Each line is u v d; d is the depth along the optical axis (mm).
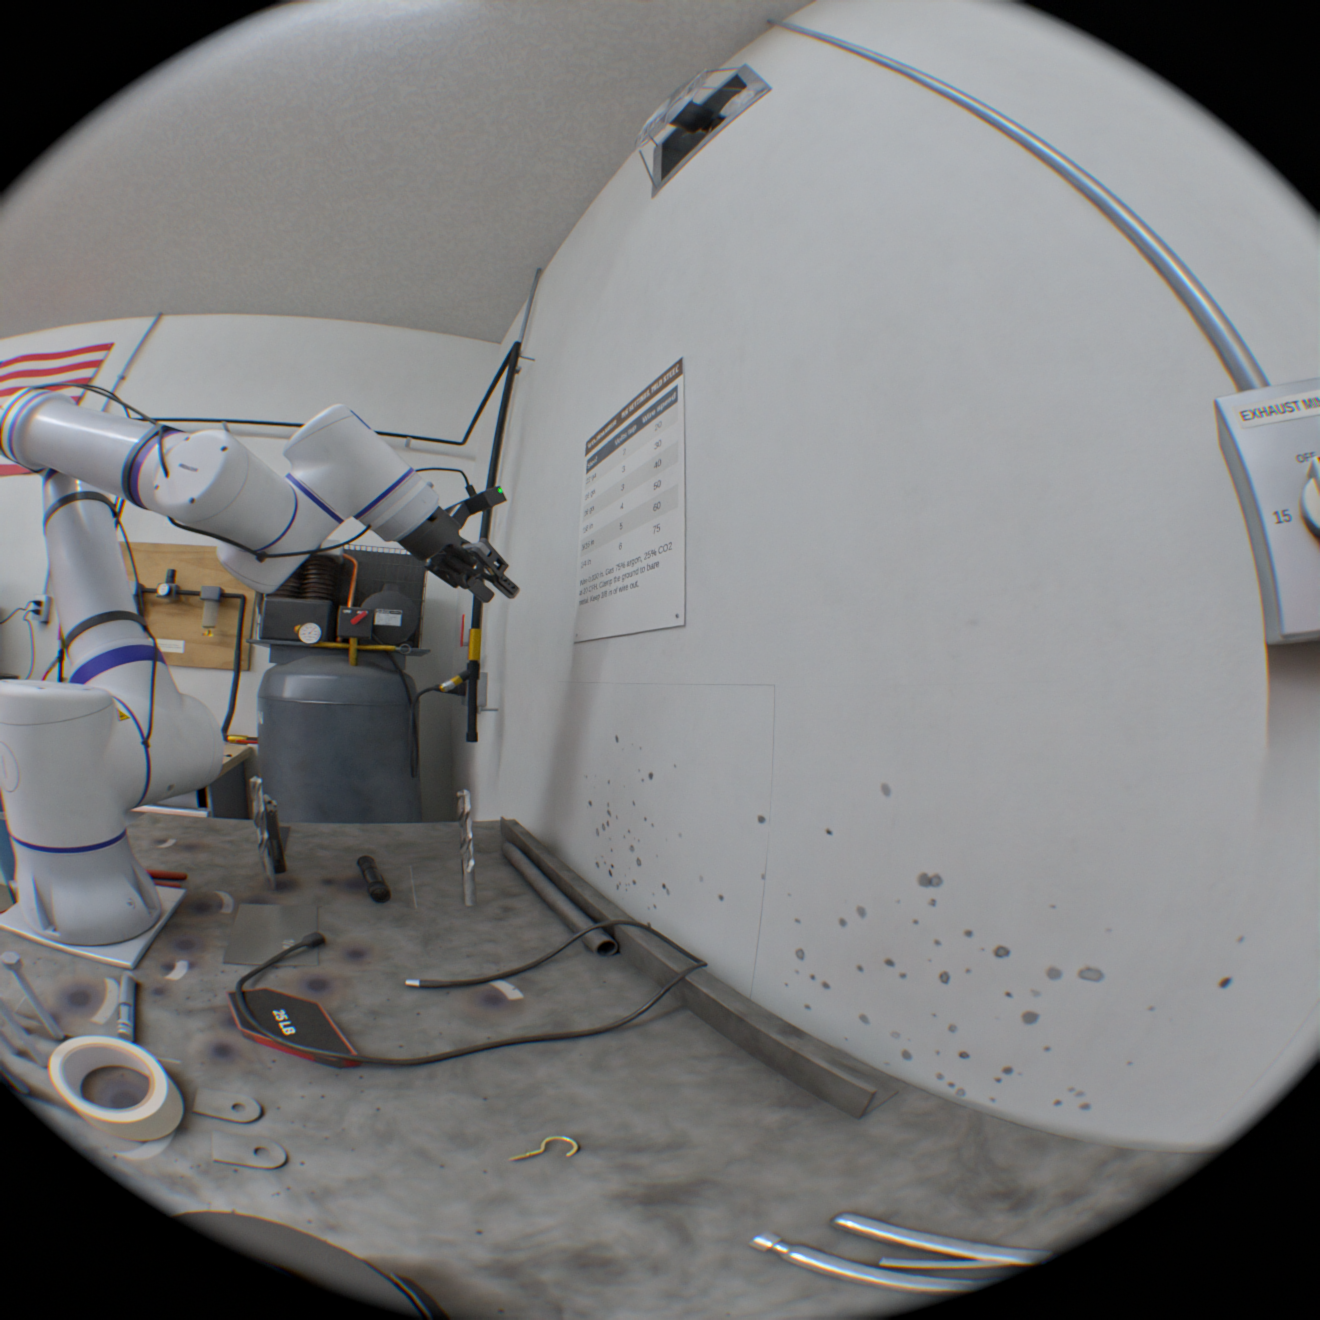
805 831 357
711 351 514
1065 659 210
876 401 322
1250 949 68
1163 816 146
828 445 366
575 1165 134
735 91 506
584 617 753
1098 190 97
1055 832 197
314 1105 136
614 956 431
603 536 718
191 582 1362
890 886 282
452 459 1930
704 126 574
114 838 270
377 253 1276
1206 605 140
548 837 846
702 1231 73
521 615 1064
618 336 765
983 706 251
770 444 426
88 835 235
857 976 282
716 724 467
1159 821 147
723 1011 294
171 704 434
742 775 428
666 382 595
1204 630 141
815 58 253
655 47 417
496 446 1169
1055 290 180
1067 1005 147
